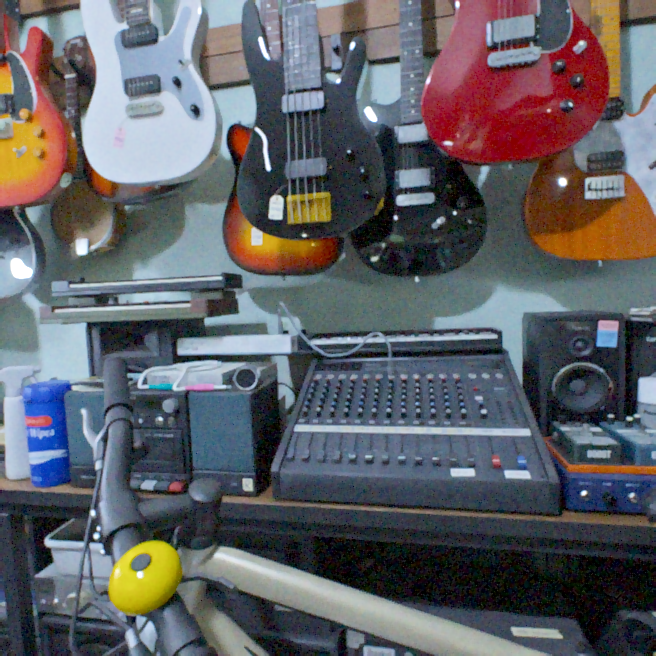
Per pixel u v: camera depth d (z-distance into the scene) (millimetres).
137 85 938
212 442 791
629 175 917
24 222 1193
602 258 937
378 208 861
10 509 895
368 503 742
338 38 1137
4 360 1467
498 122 808
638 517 660
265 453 827
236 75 1204
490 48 800
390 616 439
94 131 981
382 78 1145
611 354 864
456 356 1018
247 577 463
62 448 874
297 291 1240
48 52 1022
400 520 711
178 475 810
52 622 951
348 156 841
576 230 944
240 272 1270
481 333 1051
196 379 839
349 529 749
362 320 1209
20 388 917
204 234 1283
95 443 532
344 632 1013
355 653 823
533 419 789
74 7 1303
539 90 789
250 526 787
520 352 1132
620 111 903
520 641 777
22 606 921
